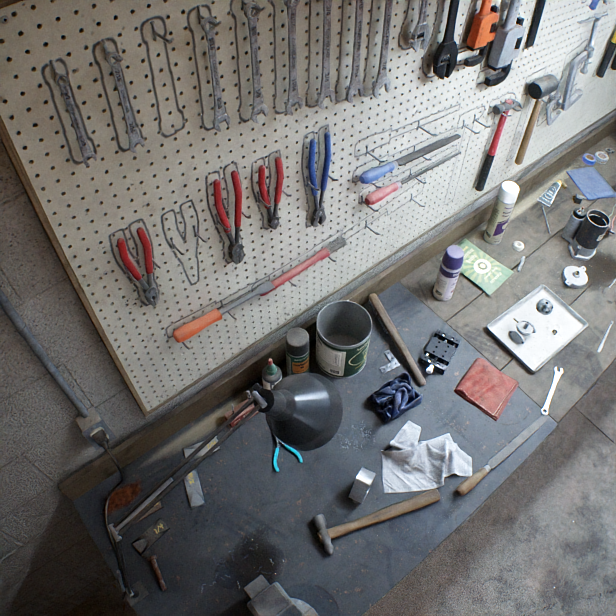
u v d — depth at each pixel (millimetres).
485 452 1413
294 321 1579
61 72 651
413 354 1602
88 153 733
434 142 1378
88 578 1845
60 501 1380
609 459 2298
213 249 1098
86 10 616
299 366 1464
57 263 887
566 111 1829
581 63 1651
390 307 1706
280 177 1058
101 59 676
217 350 1359
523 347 1606
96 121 736
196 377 1378
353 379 1554
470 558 2069
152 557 1238
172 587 1214
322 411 1028
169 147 856
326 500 1346
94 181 803
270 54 857
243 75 852
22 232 800
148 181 874
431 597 1983
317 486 1368
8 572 1440
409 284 1761
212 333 1295
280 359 1578
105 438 1184
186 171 914
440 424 1466
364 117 1127
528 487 2240
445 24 1083
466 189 1695
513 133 1655
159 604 1189
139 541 1275
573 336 1624
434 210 1642
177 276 1079
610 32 1643
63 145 731
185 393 1444
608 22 1583
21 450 1136
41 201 761
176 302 1138
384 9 945
